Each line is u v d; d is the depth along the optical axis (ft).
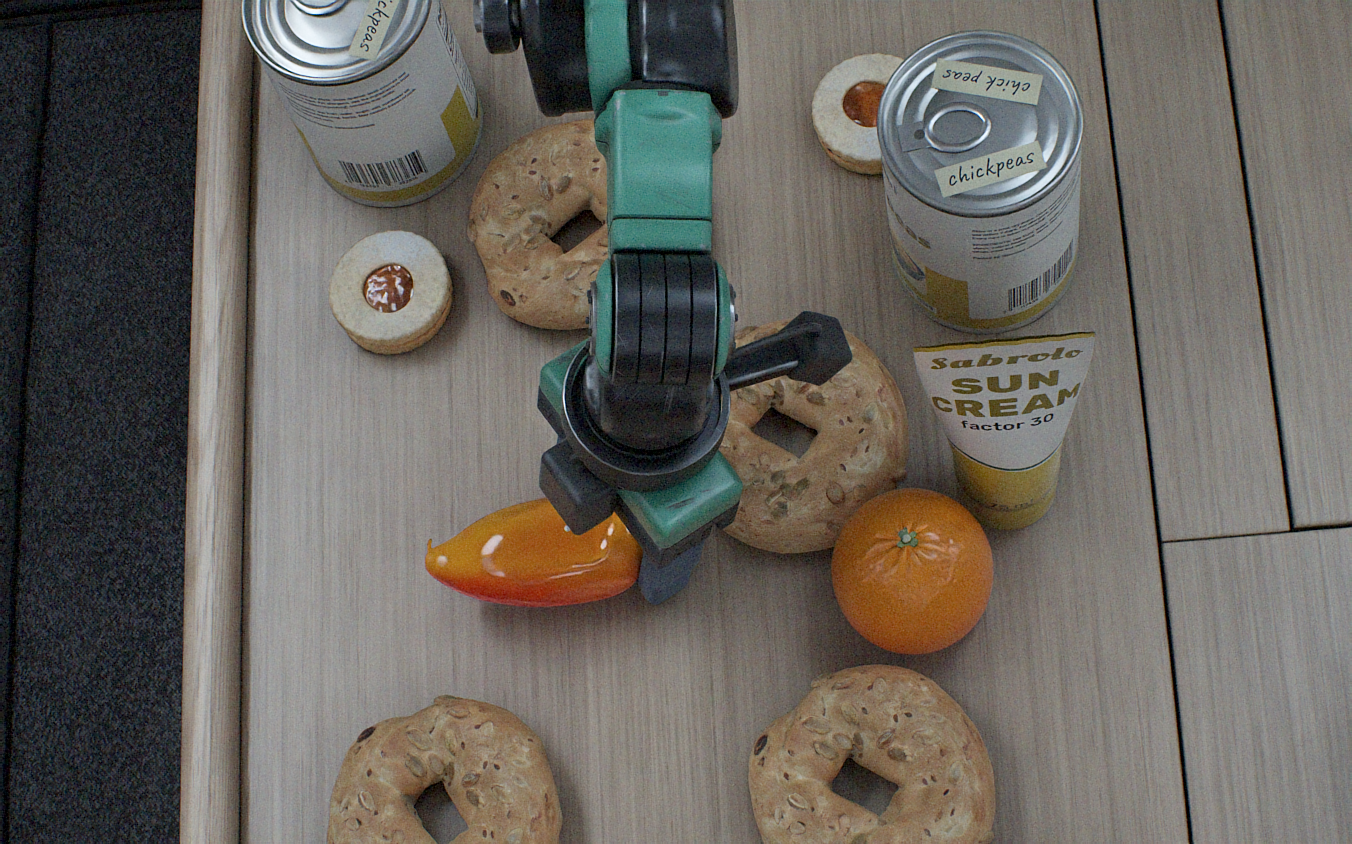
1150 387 3.427
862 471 3.336
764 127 3.630
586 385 2.970
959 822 3.162
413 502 3.494
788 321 3.434
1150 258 3.492
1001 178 3.172
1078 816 3.237
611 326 2.776
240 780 3.392
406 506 3.494
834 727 3.243
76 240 4.675
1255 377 3.414
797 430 3.465
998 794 3.260
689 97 2.867
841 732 3.243
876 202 3.569
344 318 3.541
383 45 3.345
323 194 3.677
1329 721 3.241
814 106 3.572
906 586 3.177
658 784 3.317
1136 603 3.325
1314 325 3.430
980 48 3.240
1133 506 3.372
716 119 2.896
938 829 3.160
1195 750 3.248
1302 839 3.192
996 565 3.366
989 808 3.183
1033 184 3.166
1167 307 3.464
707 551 3.420
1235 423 3.395
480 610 3.429
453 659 3.409
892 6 3.675
